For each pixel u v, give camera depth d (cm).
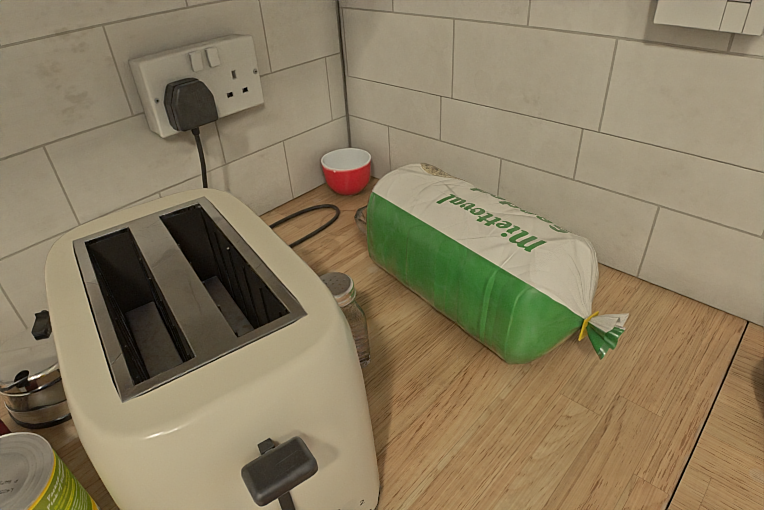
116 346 26.4
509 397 45.3
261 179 72.5
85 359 25.8
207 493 24.0
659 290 56.2
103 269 37.3
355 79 75.6
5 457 31.0
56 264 33.4
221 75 57.9
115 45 51.4
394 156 77.6
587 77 51.4
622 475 38.4
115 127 54.6
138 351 37.8
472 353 50.0
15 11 43.8
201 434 22.8
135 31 52.3
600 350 42.6
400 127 73.8
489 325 46.5
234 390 23.7
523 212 48.7
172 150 60.7
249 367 24.8
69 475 32.7
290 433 25.7
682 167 48.9
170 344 36.4
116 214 38.8
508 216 47.7
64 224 54.3
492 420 43.4
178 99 52.2
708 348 48.6
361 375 29.6
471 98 62.7
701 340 49.5
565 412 43.6
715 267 51.1
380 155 79.8
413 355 50.3
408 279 55.4
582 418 43.0
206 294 29.7
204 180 59.7
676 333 50.5
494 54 57.6
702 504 35.9
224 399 23.4
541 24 52.1
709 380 45.3
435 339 51.9
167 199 40.4
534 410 44.0
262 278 30.7
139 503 23.1
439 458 40.7
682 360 47.5
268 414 24.5
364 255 65.1
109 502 38.7
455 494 38.0
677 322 51.8
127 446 21.8
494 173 65.7
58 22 46.7
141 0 51.6
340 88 77.3
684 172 49.0
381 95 73.4
